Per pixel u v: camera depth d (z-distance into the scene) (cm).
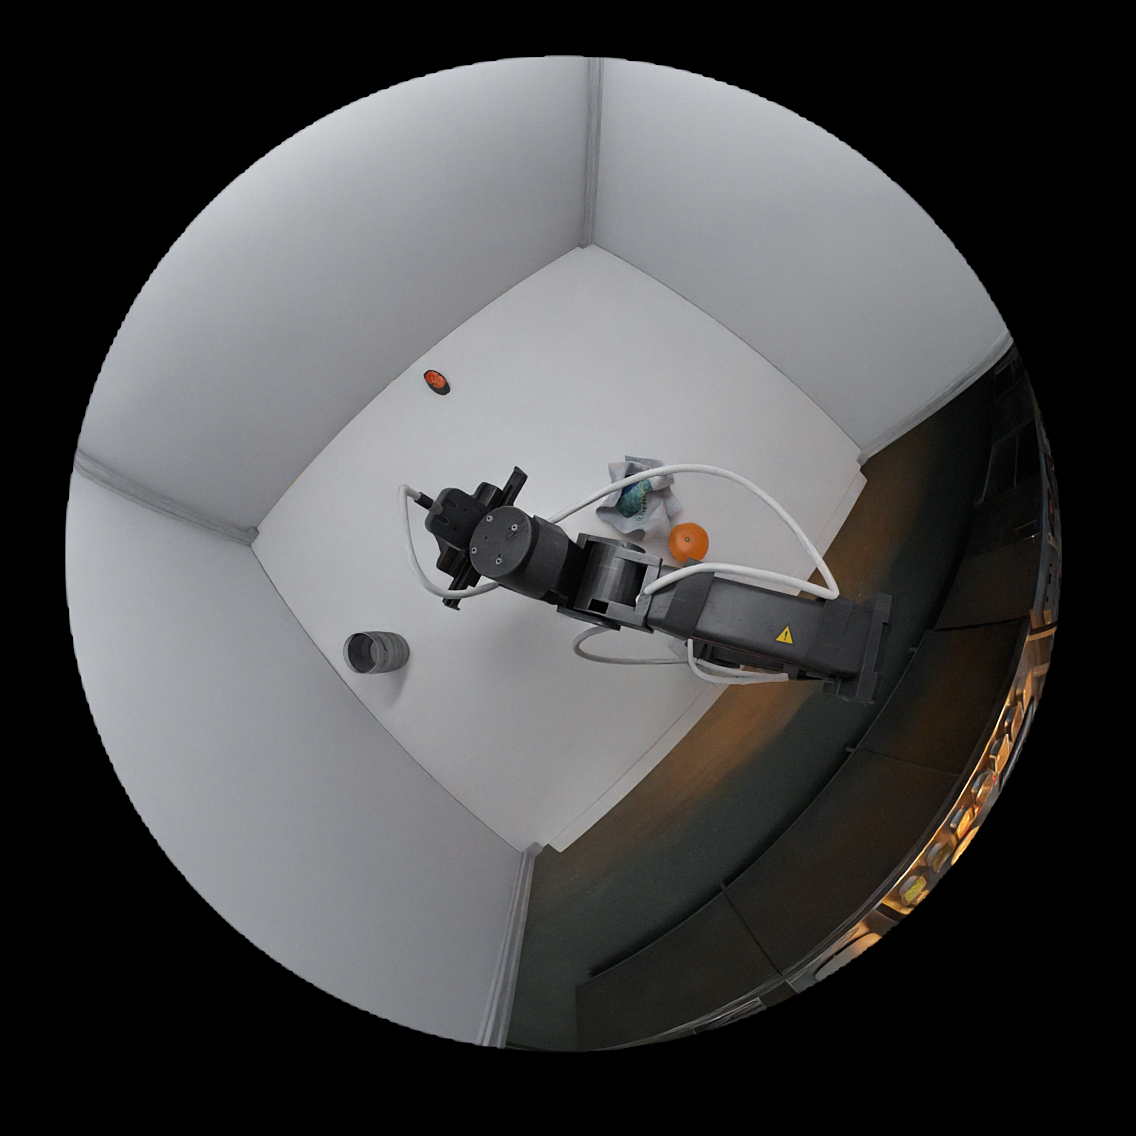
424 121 32.6
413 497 34.6
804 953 61.1
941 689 108.3
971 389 184.3
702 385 79.4
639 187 62.8
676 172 53.7
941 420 177.0
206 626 43.0
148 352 28.3
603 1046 52.3
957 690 98.5
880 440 68.5
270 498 73.1
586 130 52.4
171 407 39.0
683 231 66.9
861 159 21.3
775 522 74.1
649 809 143.9
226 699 37.1
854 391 67.5
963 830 54.6
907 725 114.2
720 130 37.9
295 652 61.5
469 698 68.8
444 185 48.1
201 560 52.1
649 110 41.1
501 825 64.4
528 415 78.1
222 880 15.8
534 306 83.4
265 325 45.3
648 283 84.9
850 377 65.8
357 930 23.9
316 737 48.3
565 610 38.3
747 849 138.7
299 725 47.1
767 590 31.6
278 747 39.5
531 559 34.1
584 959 127.9
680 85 29.6
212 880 14.5
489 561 34.8
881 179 22.6
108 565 27.0
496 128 41.9
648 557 35.1
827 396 74.8
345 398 72.6
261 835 25.7
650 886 136.6
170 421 40.3
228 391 47.7
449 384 79.6
